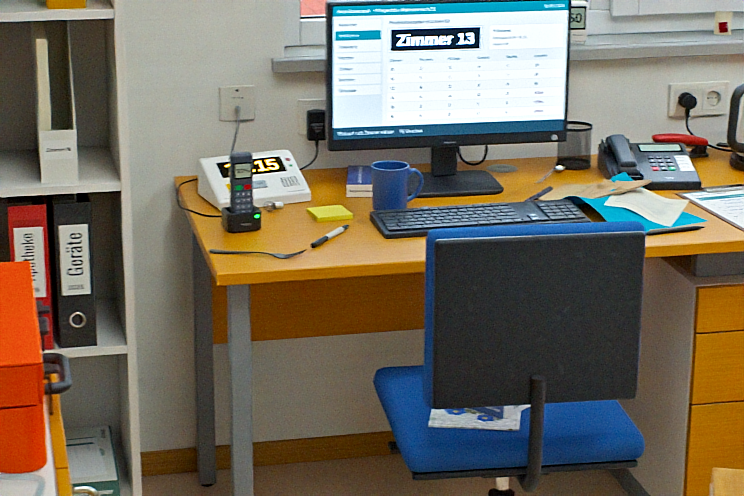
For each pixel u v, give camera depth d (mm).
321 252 3435
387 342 4232
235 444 3462
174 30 3896
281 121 4011
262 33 3941
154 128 3951
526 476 3260
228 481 4158
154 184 3989
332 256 3411
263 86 3978
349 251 3442
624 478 4117
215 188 3720
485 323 3102
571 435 3264
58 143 3593
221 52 3933
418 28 3781
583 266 3097
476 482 4159
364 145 3838
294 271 3339
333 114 3803
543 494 4098
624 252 3101
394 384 3499
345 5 3738
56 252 3645
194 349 4048
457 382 3128
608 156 3976
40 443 2361
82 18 3503
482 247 3058
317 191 3857
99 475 3830
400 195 3685
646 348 3921
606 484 4152
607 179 3929
